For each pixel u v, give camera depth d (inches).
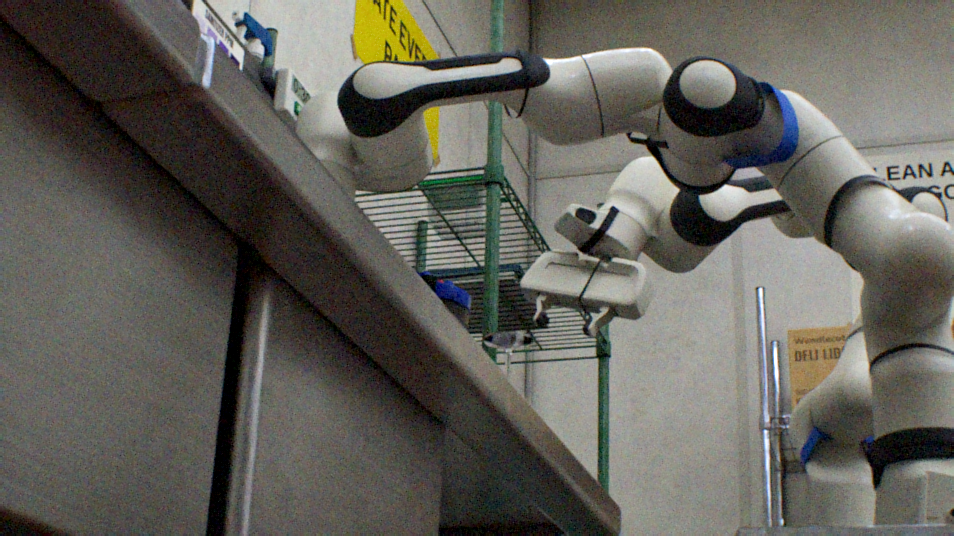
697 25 179.83
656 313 167.51
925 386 61.12
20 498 29.97
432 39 144.43
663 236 82.63
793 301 162.40
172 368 36.92
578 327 170.13
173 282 37.27
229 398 41.78
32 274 31.03
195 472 37.72
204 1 71.93
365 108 66.97
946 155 162.38
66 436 31.90
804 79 172.13
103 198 34.13
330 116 71.12
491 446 60.09
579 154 178.60
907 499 59.27
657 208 83.12
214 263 39.61
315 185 39.01
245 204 38.33
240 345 42.29
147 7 30.50
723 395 161.13
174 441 36.74
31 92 31.35
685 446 160.43
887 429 61.63
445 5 150.00
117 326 34.40
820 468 82.81
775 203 81.84
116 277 34.50
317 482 45.51
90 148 33.67
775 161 67.31
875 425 62.79
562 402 167.32
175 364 37.09
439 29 147.11
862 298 66.72
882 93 168.00
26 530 30.74
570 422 166.08
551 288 81.57
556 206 176.99
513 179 171.57
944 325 64.71
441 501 73.66
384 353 49.35
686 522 157.14
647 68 69.57
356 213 41.88
